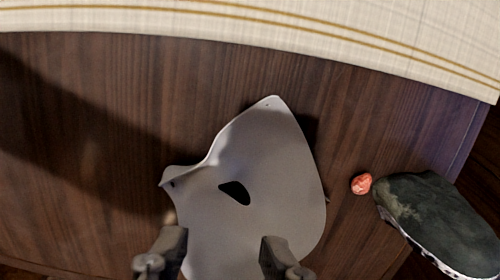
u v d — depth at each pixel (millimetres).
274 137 211
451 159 271
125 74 191
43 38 167
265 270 109
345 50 200
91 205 244
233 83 205
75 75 185
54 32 167
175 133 218
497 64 215
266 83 208
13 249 267
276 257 104
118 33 176
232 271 236
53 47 172
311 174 221
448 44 204
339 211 282
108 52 181
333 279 348
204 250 243
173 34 181
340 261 328
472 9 189
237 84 206
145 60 188
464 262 162
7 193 226
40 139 205
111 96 197
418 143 253
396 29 195
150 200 247
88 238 265
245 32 186
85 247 271
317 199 220
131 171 230
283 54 198
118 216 253
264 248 120
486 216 583
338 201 274
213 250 244
